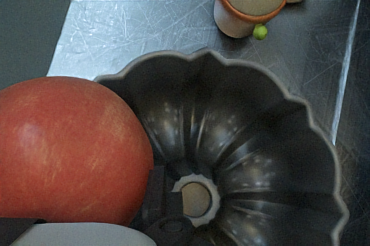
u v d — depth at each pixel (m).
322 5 0.417
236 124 0.375
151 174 0.144
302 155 0.332
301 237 0.324
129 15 0.395
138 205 0.145
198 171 0.292
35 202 0.117
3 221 0.087
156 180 0.135
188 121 0.379
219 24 0.385
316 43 0.409
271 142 0.358
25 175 0.114
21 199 0.116
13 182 0.114
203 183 0.280
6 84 1.211
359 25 0.411
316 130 0.293
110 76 0.287
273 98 0.312
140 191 0.141
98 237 0.080
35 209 0.119
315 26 0.412
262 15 0.334
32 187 0.115
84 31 0.387
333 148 0.291
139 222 0.354
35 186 0.115
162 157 0.360
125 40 0.390
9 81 1.213
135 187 0.136
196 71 0.325
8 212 0.120
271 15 0.335
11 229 0.083
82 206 0.123
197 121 0.379
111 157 0.125
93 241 0.078
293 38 0.408
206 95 0.363
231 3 0.333
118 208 0.131
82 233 0.082
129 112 0.146
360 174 0.385
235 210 0.363
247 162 0.375
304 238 0.319
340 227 0.282
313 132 0.295
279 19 0.409
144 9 0.397
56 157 0.116
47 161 0.115
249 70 0.303
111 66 0.384
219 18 0.372
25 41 1.238
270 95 0.314
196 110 0.379
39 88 0.128
